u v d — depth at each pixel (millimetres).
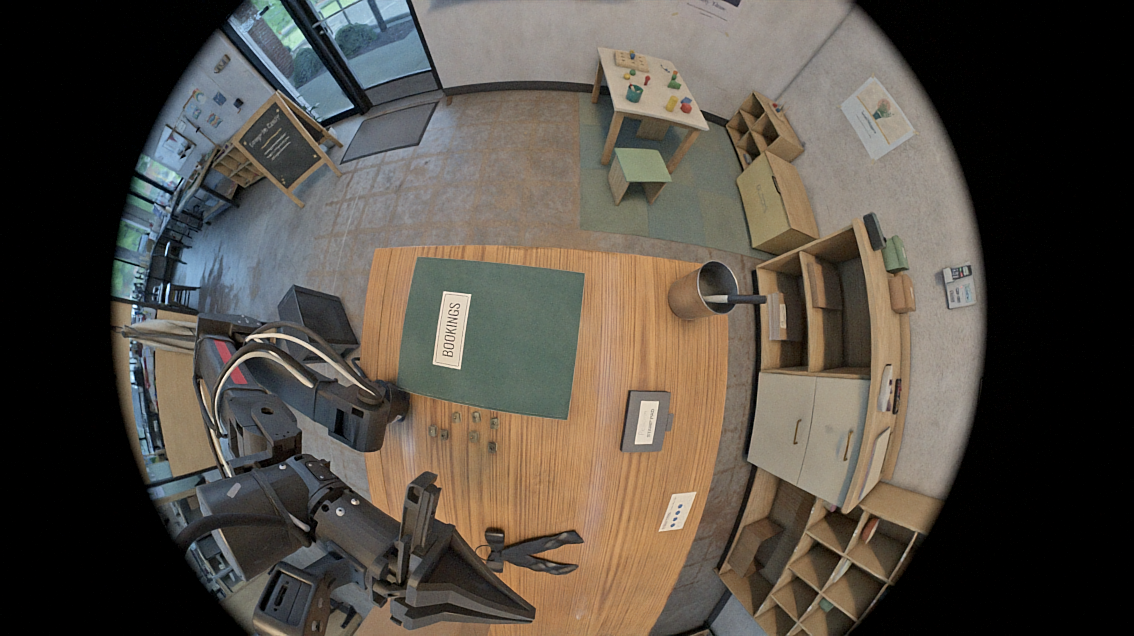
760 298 234
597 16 821
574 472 338
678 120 930
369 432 225
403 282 372
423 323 342
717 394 355
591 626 276
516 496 331
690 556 1081
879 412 355
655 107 931
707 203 1404
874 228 405
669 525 321
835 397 589
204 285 1286
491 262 355
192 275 1304
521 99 1511
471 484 332
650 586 297
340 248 1337
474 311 346
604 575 305
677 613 965
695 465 338
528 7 777
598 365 360
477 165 1414
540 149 1434
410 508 93
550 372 336
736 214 1402
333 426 207
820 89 545
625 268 379
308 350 867
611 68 978
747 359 1275
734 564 893
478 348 339
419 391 329
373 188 1397
